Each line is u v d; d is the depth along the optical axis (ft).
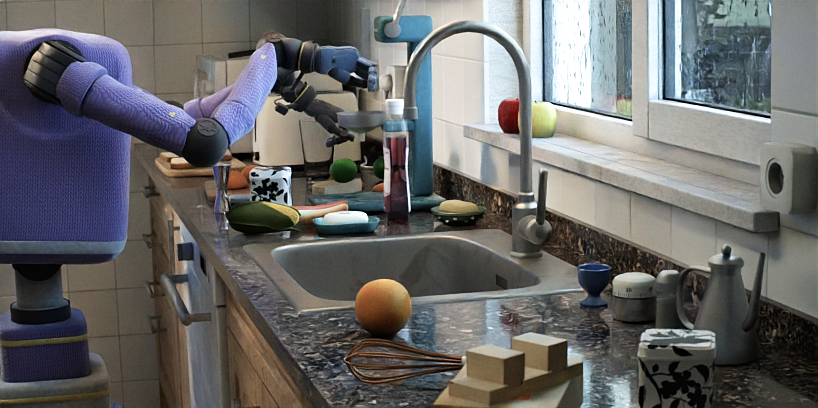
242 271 7.679
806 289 5.769
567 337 6.132
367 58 9.589
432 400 5.236
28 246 8.871
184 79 14.226
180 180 11.380
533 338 4.570
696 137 7.139
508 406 4.281
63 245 8.936
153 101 8.537
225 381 8.989
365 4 12.950
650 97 7.681
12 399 9.226
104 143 8.919
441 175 10.656
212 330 9.178
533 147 8.497
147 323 14.492
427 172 9.746
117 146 8.967
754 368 5.555
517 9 9.729
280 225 8.755
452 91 10.482
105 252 9.058
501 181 9.520
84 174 8.905
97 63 8.865
